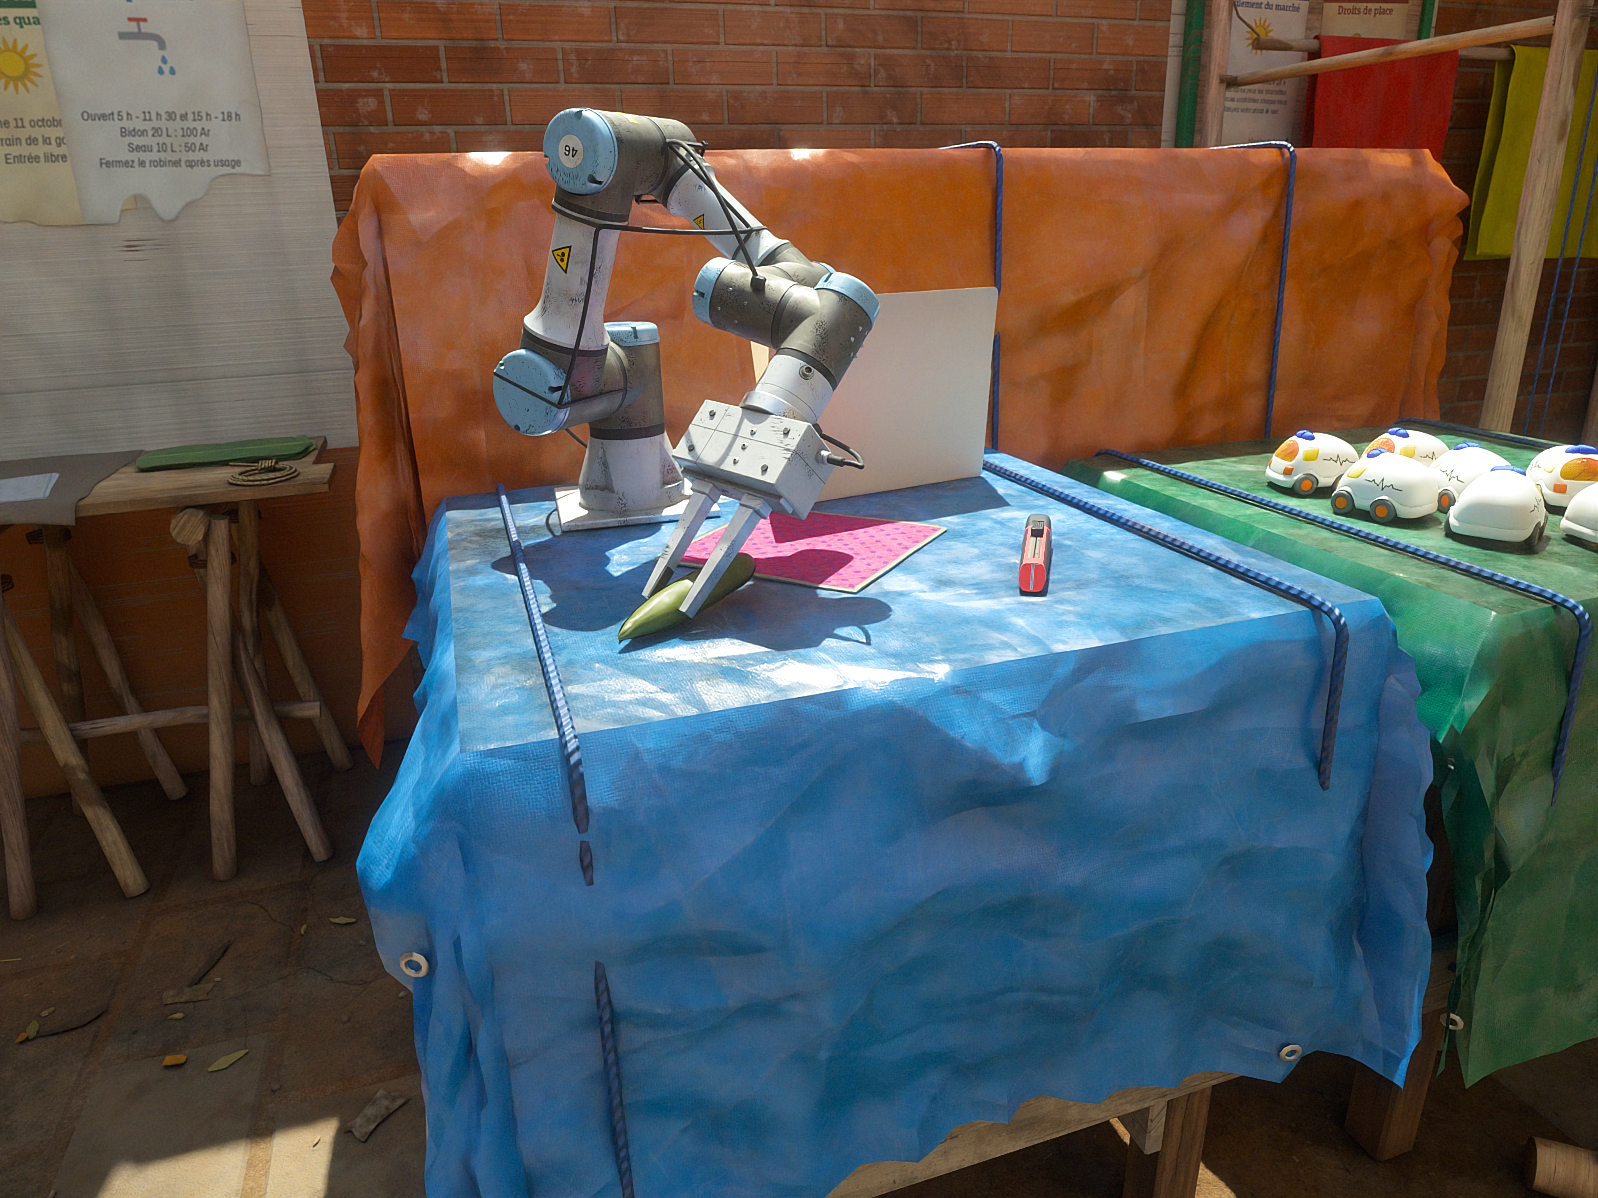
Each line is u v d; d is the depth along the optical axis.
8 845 1.767
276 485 1.710
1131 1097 1.037
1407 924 0.933
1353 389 1.886
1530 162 1.762
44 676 2.151
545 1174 0.745
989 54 2.371
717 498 0.909
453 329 1.342
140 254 1.972
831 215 1.471
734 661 0.804
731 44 2.190
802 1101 0.805
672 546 0.889
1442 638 0.993
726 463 0.873
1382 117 2.569
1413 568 1.086
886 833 0.753
